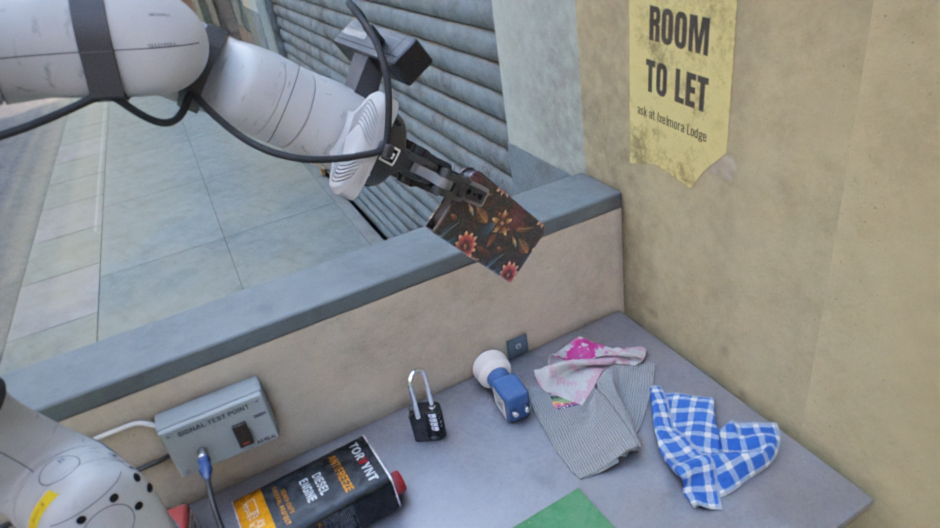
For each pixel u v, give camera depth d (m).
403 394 1.045
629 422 0.927
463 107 1.807
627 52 0.955
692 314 1.043
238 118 0.488
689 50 0.840
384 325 0.971
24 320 3.007
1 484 0.514
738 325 0.950
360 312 0.940
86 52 0.395
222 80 0.488
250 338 0.869
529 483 0.889
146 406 0.836
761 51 0.740
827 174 0.719
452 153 2.001
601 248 1.130
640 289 1.157
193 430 0.833
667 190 0.988
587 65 1.058
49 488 0.506
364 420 1.027
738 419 0.944
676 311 1.080
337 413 0.995
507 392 0.974
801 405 0.888
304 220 3.607
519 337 1.114
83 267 3.427
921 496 0.756
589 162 1.159
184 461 0.845
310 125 0.514
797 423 0.908
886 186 0.660
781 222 0.806
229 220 3.733
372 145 0.511
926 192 0.623
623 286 1.200
